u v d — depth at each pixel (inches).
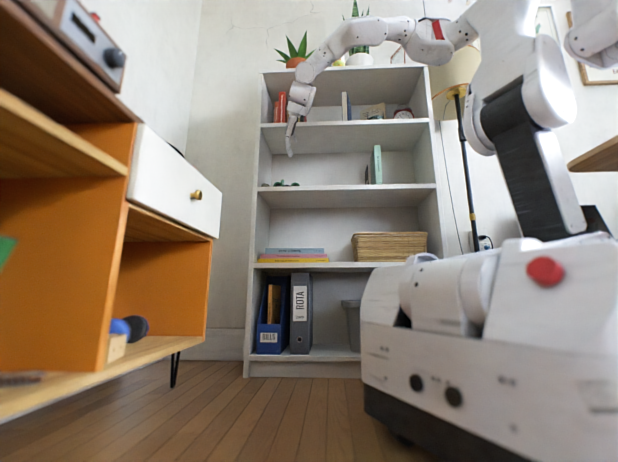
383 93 61.54
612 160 37.47
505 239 57.22
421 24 42.82
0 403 14.43
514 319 16.48
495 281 18.86
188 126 67.22
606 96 63.12
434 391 19.94
